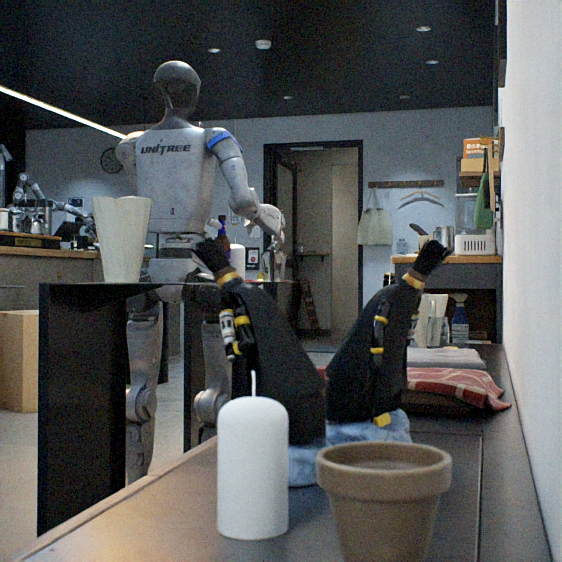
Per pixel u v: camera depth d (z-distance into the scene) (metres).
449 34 5.278
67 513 1.763
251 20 4.999
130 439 2.142
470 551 0.701
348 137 7.791
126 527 0.767
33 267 4.866
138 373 2.194
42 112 7.786
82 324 1.829
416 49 5.624
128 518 0.796
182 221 2.083
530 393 1.049
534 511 0.822
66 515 1.759
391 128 7.683
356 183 10.333
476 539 0.734
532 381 1.000
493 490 0.904
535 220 0.927
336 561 0.676
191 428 2.504
